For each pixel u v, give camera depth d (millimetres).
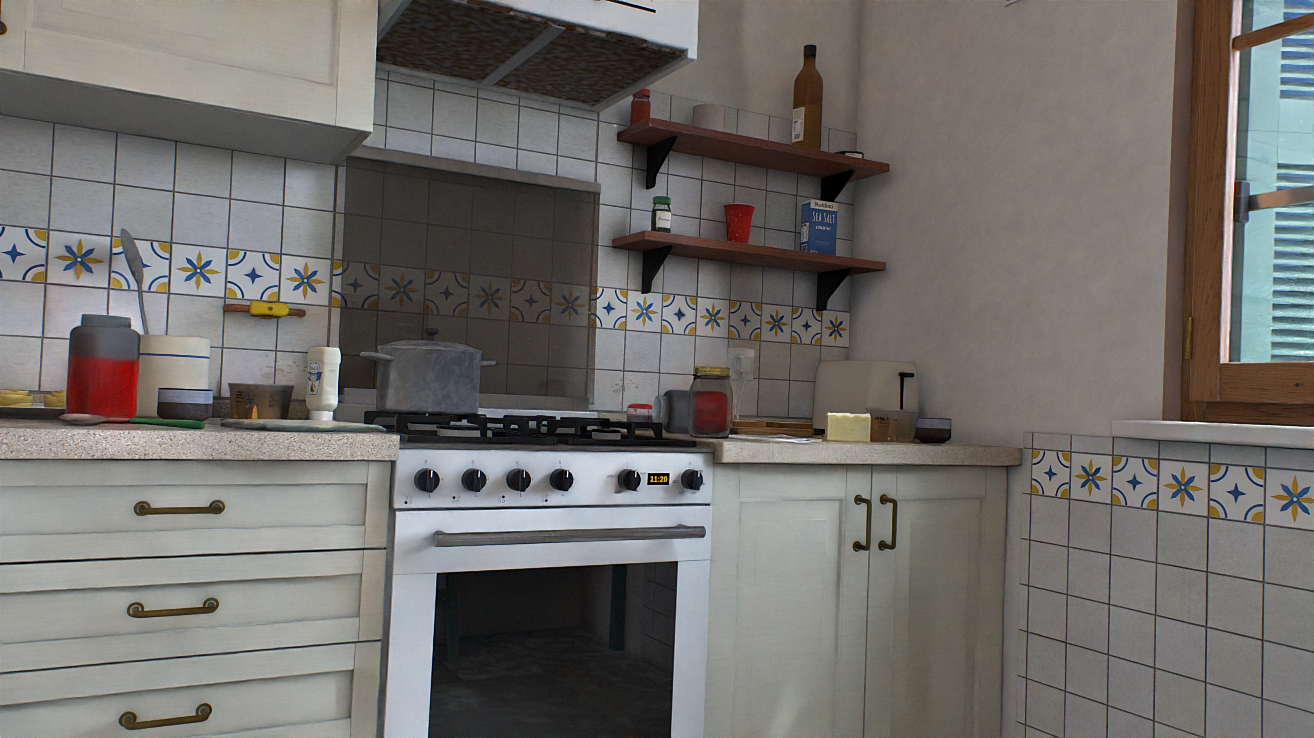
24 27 1595
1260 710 1776
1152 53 2029
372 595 1598
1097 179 2123
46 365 1883
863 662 2079
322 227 2118
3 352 1852
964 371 2419
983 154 2403
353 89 1833
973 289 2407
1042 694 2171
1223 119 1915
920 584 2157
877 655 2097
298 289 2094
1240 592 1814
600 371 2427
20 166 1866
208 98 1718
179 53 1705
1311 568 1714
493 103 2300
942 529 2188
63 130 1898
